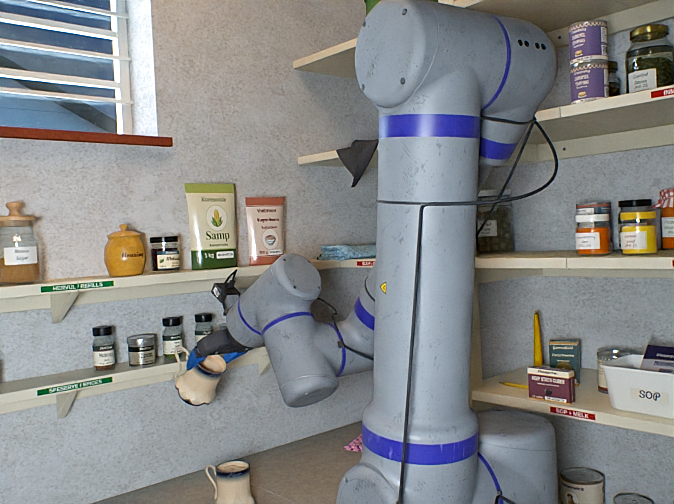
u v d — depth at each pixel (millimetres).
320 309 1999
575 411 1324
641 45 1544
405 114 810
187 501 1510
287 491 1541
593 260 1280
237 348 1331
